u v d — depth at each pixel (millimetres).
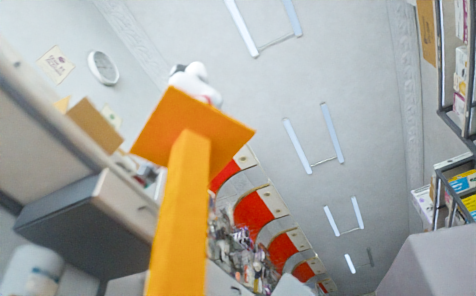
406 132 3841
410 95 3364
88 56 2115
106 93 2172
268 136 3817
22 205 1174
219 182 3330
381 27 2861
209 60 3053
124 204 1040
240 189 4352
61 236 1103
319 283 5832
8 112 852
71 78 1857
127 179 1091
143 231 1089
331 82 3297
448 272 1024
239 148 1017
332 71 3201
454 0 1364
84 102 1087
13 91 782
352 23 2831
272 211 3962
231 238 3270
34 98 825
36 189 1109
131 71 2656
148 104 2731
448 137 2901
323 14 2765
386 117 3679
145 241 1152
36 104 840
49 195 1112
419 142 3816
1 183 1079
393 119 3706
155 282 596
